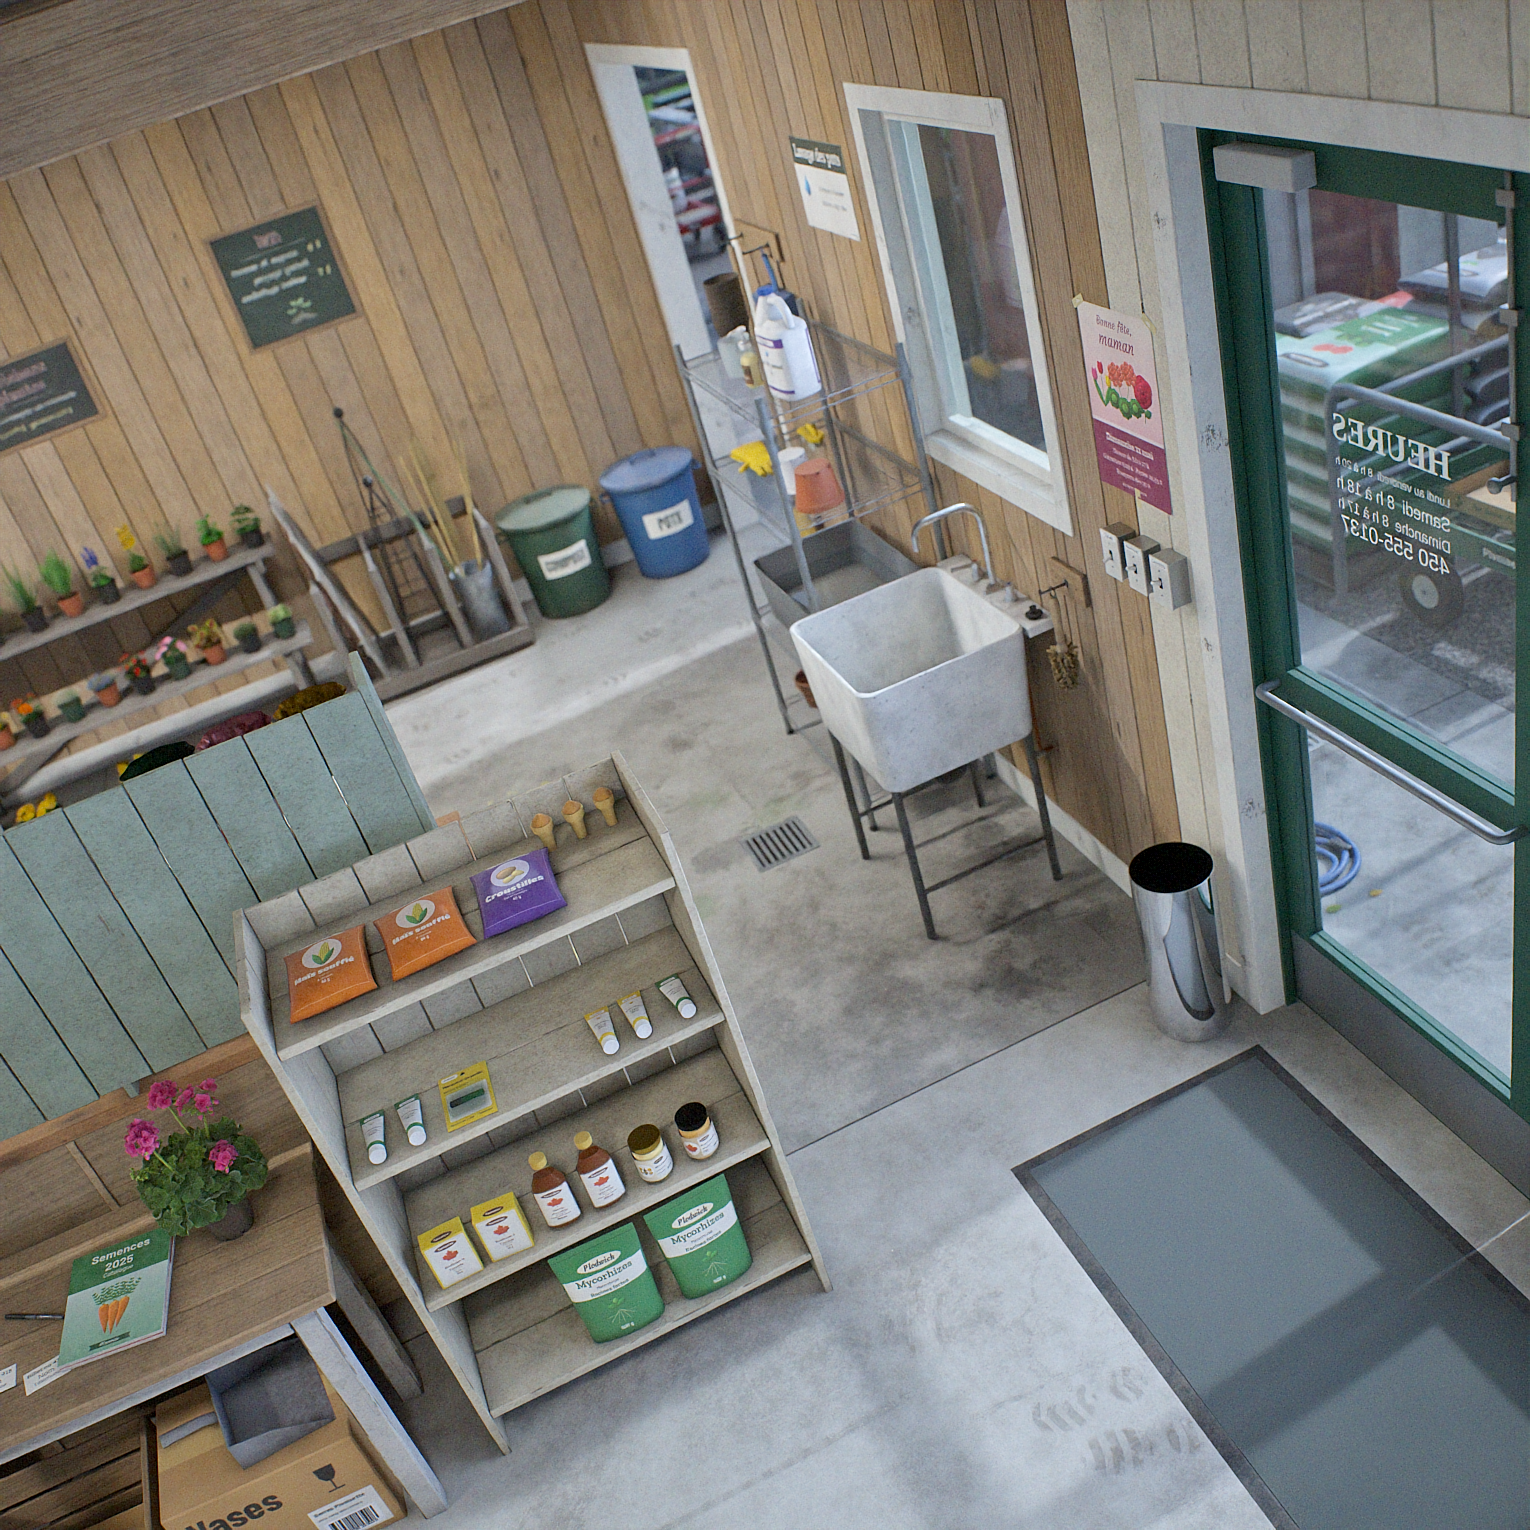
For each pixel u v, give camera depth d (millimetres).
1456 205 2182
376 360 6425
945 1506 2869
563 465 6918
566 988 3102
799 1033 4092
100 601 6333
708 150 5118
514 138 6249
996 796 4797
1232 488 3011
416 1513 3135
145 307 6006
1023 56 2969
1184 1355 3005
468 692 6431
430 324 6443
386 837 3020
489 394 6660
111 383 6079
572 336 6685
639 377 6874
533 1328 3301
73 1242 2972
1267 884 3535
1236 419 2931
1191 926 3510
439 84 6056
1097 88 2771
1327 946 3507
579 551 6672
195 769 2818
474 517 6642
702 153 15172
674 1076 3332
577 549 6662
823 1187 3615
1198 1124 3486
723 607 6508
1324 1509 2669
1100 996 3924
